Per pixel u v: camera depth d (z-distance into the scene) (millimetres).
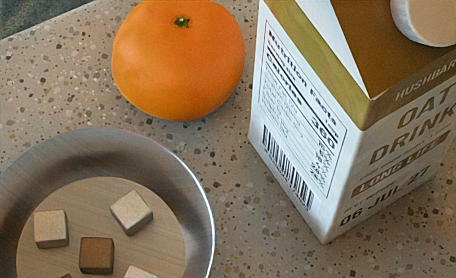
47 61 592
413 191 564
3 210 537
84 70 590
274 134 522
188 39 543
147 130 577
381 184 508
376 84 384
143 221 545
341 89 405
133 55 542
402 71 387
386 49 382
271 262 550
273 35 444
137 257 546
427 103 432
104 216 554
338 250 552
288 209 560
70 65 591
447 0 373
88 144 546
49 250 548
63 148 544
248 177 567
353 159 440
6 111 581
